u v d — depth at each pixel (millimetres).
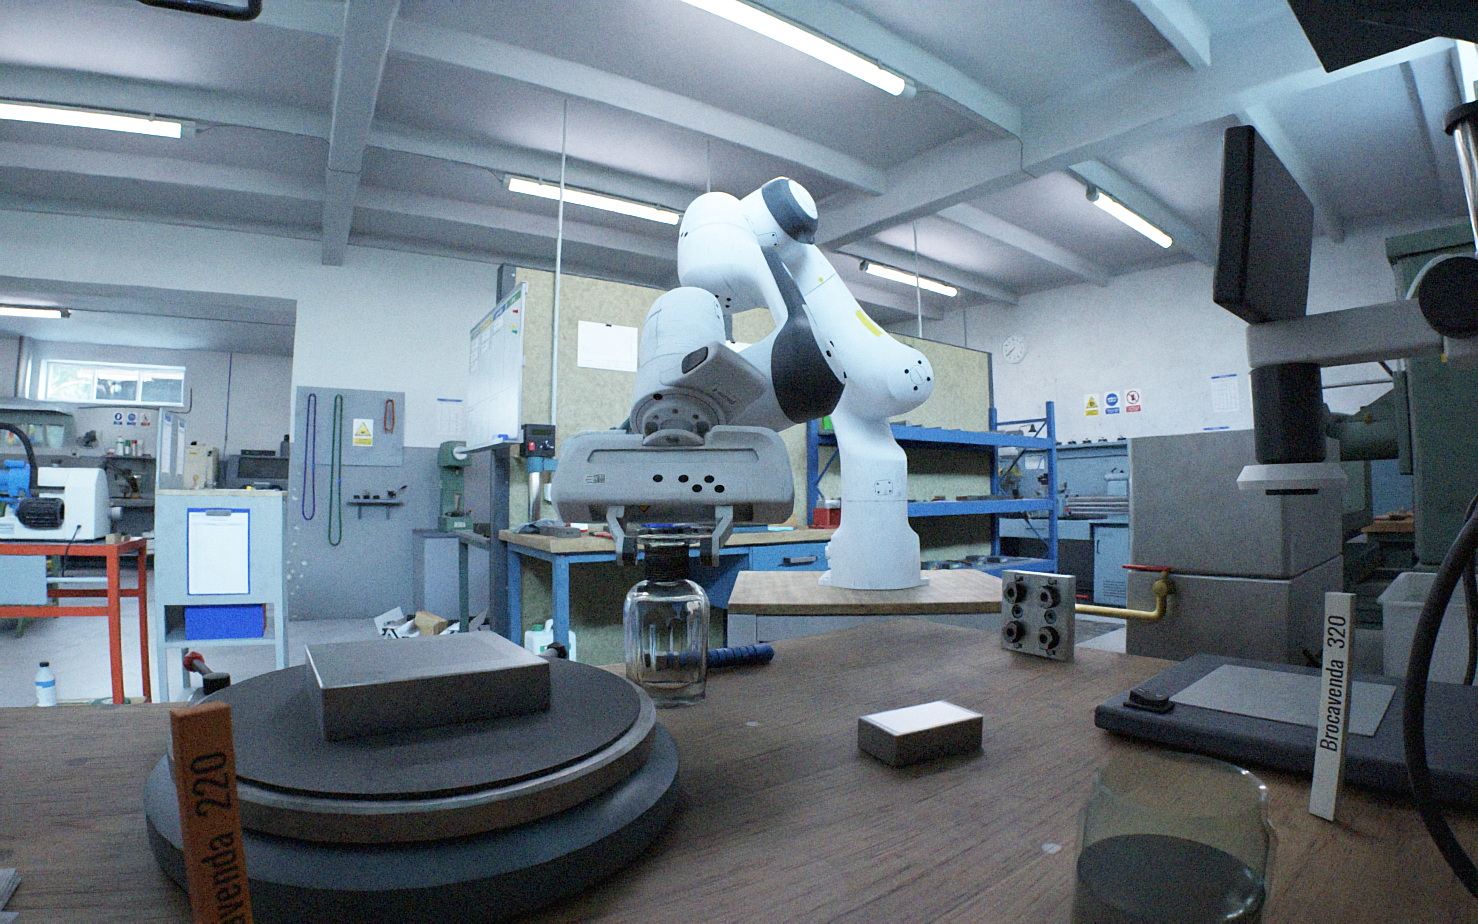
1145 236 4640
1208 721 341
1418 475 1291
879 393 1025
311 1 2274
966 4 2352
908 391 1000
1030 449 5990
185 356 7542
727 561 2767
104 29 2219
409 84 2978
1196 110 2404
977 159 3379
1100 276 5466
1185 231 4335
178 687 2837
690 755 393
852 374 1050
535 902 222
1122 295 5449
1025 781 333
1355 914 175
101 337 6649
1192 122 2502
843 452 1104
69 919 176
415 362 5238
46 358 6623
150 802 229
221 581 2181
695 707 488
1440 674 483
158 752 332
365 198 4157
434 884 204
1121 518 4914
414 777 234
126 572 6499
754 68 2917
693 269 820
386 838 210
